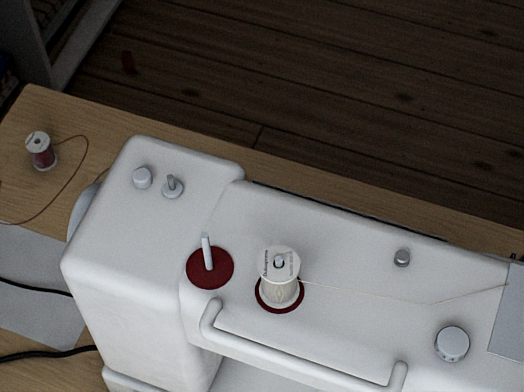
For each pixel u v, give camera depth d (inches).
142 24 88.34
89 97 83.33
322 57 85.11
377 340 25.17
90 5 86.31
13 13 72.21
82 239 27.33
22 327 38.54
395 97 82.13
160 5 89.72
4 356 37.58
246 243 27.06
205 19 88.41
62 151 43.74
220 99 82.64
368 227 27.25
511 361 24.66
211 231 27.33
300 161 78.48
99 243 27.23
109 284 26.72
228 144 43.63
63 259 27.16
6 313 38.94
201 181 28.36
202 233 24.97
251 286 26.25
